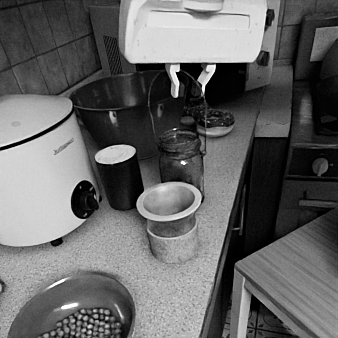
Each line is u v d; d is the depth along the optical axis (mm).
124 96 808
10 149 411
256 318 1429
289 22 1117
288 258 640
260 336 1359
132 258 494
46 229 507
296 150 809
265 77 992
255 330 1384
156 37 366
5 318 433
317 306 548
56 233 522
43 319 385
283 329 1372
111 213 594
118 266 484
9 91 766
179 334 382
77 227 573
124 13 348
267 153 899
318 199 837
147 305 421
